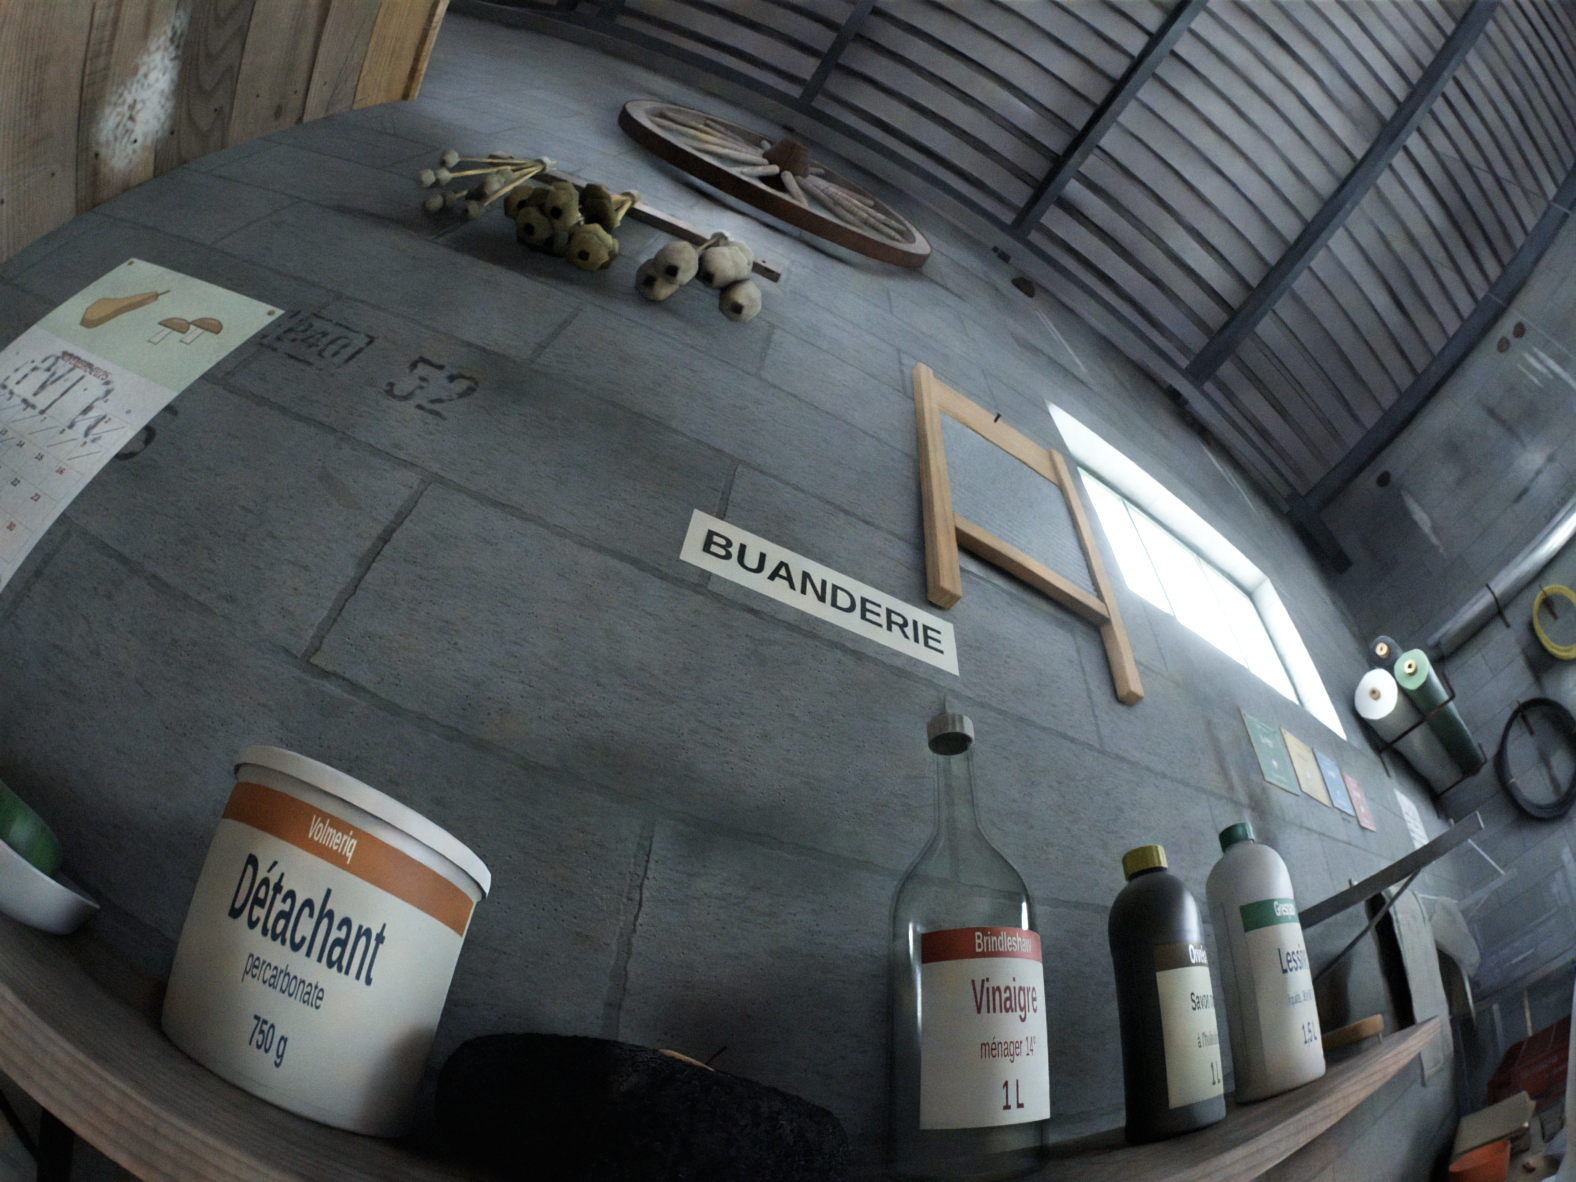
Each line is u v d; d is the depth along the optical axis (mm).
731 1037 317
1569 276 1492
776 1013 339
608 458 577
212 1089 76
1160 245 3087
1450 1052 413
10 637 180
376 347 510
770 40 2788
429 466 464
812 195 1580
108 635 238
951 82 2765
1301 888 745
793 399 823
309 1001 119
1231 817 749
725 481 641
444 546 429
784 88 2991
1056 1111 360
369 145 778
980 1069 235
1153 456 1874
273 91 599
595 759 394
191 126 468
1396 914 555
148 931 174
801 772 467
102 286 337
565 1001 288
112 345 323
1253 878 398
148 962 164
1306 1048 289
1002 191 3129
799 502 681
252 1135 65
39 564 215
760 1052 317
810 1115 155
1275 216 2650
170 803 221
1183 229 2960
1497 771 1849
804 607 580
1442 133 1748
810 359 934
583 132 1289
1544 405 1844
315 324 484
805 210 1299
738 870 393
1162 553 1623
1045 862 526
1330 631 2182
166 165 468
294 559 353
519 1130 123
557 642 433
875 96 2923
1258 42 1981
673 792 407
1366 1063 241
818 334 1018
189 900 200
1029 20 2399
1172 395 3549
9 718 161
